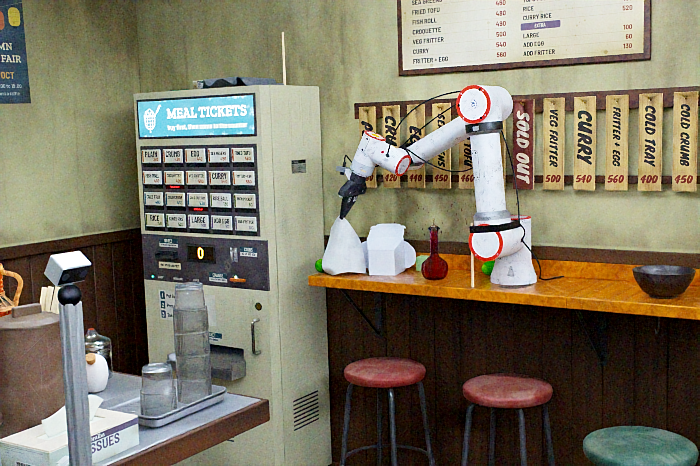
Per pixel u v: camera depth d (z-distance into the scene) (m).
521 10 2.950
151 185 3.479
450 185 3.152
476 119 2.710
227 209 3.274
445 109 3.134
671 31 2.709
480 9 3.030
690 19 2.675
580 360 2.989
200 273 3.392
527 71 2.977
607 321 2.923
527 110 2.958
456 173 3.167
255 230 3.204
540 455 3.111
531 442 3.124
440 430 3.325
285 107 3.256
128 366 3.997
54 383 1.495
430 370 3.320
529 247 2.872
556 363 3.039
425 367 3.330
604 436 2.369
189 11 3.777
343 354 3.534
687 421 2.816
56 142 3.625
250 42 3.614
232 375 3.255
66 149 3.668
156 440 1.500
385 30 3.261
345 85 3.384
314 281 3.145
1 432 1.495
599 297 2.609
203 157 3.302
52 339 1.492
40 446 1.342
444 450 3.325
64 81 3.646
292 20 3.486
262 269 3.219
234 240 3.277
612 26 2.791
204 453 3.491
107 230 3.865
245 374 3.316
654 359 2.851
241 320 3.303
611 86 2.829
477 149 2.736
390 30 3.249
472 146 2.754
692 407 2.802
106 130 3.839
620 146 2.806
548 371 3.058
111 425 1.430
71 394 1.050
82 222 3.751
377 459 3.500
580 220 2.935
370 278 3.063
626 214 2.849
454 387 3.271
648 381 2.870
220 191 3.285
